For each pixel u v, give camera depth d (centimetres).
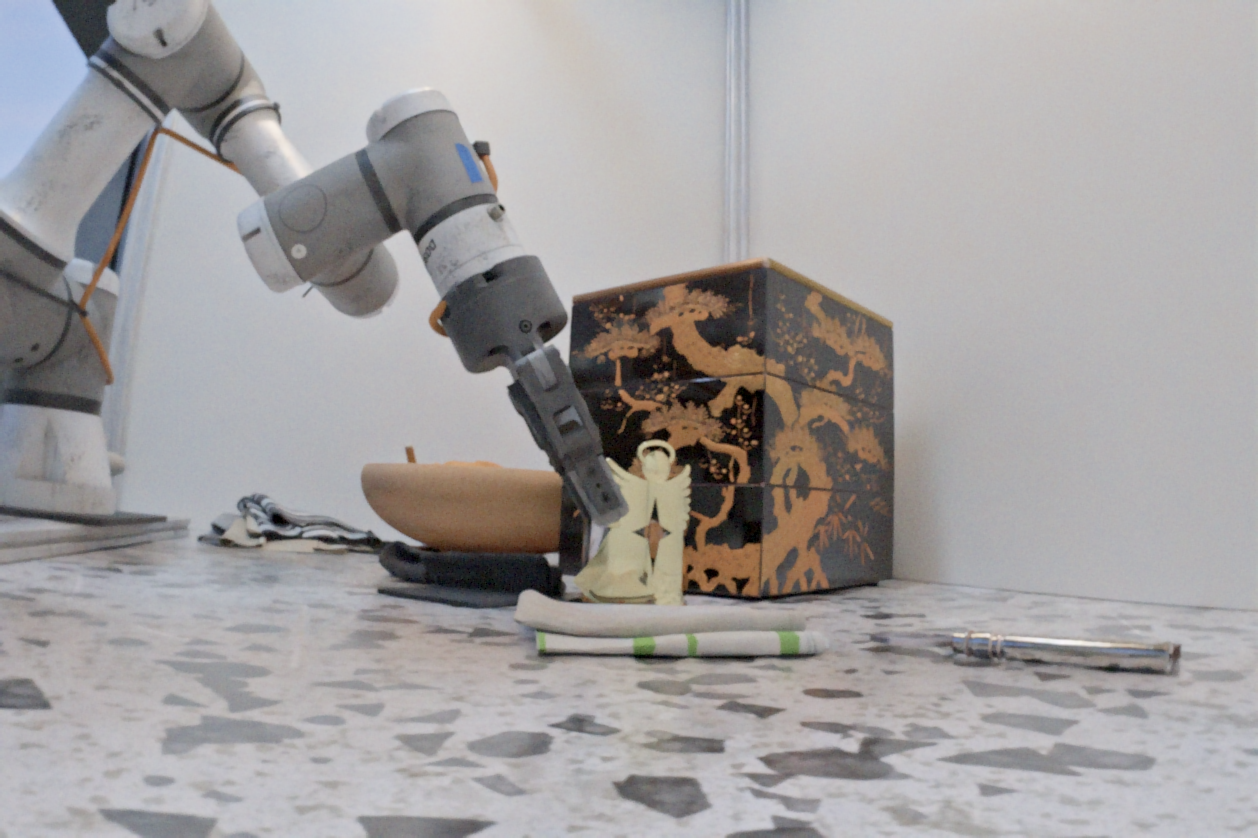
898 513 78.6
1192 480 46.2
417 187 49.0
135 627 27.0
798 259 104.8
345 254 50.1
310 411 100.7
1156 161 50.5
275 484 97.9
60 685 17.5
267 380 99.4
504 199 113.2
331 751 16.3
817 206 100.7
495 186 53.0
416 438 104.7
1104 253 55.2
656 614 39.1
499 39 116.5
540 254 113.7
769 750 18.8
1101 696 23.0
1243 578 41.5
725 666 30.2
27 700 15.6
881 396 71.7
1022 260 64.1
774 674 28.7
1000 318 66.4
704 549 57.7
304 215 47.5
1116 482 52.5
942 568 70.8
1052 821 13.1
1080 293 57.4
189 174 99.3
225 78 56.4
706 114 125.6
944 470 72.2
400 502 76.6
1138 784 14.5
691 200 122.5
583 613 37.3
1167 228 49.5
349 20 109.5
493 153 113.7
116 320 91.2
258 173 58.9
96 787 11.7
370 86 109.2
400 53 111.3
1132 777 15.0
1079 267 57.7
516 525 76.9
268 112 60.5
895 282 82.7
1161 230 50.0
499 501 75.1
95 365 58.7
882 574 69.6
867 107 90.1
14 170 46.6
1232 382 43.8
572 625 32.6
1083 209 57.4
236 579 46.8
